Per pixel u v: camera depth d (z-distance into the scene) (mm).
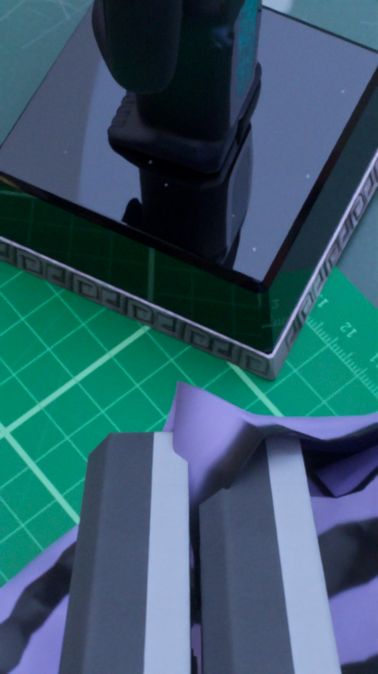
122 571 113
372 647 168
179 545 117
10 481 337
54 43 389
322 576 112
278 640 104
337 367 348
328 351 350
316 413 344
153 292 342
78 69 348
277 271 328
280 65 348
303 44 350
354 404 345
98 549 117
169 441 136
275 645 103
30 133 341
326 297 356
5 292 356
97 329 352
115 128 337
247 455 127
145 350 350
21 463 339
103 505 124
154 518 121
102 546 117
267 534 119
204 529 123
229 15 291
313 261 346
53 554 314
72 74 347
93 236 337
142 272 339
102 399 345
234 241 329
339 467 149
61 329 353
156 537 118
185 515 122
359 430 137
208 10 287
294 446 134
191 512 128
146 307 347
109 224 332
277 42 351
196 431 133
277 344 342
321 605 108
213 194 334
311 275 348
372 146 358
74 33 352
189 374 348
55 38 390
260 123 342
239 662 101
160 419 343
